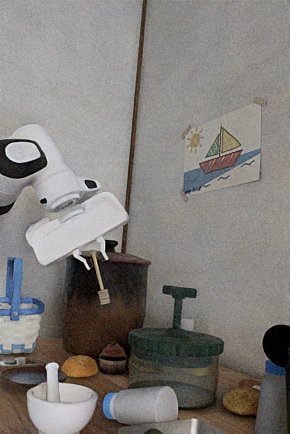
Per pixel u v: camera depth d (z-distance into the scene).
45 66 1.472
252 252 1.080
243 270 1.097
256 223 1.082
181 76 1.445
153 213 1.474
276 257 1.016
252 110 1.146
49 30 1.488
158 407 0.592
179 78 1.453
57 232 0.852
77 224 0.853
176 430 0.584
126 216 0.850
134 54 1.683
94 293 1.057
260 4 1.176
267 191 1.066
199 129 1.324
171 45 1.523
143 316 1.127
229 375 1.006
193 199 1.304
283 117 1.056
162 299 1.366
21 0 1.438
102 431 0.607
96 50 1.588
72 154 1.510
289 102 1.047
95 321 1.049
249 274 1.079
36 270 1.413
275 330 0.566
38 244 0.846
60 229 0.852
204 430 0.588
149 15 1.684
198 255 1.250
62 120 1.496
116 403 0.634
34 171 0.817
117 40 1.643
